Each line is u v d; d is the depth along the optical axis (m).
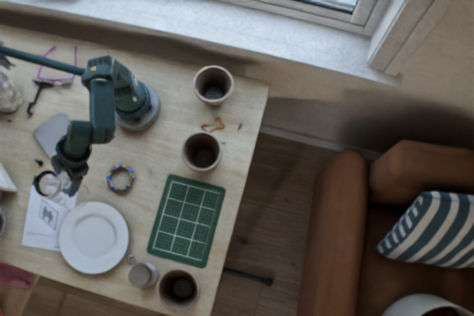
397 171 1.372
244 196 2.152
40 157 1.426
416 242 1.422
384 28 1.163
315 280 1.529
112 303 2.041
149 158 1.424
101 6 1.379
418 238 1.402
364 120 1.769
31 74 1.491
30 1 1.387
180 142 1.435
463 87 1.299
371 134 1.897
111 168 1.396
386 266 1.642
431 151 1.376
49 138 1.430
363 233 1.549
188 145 1.357
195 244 1.363
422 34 1.076
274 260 2.086
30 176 1.412
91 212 1.373
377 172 1.493
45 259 1.354
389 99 1.525
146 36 1.533
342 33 1.355
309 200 2.147
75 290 2.054
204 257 1.354
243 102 1.464
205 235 1.369
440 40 1.105
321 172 1.786
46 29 1.669
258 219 2.128
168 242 1.364
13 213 1.385
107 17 1.370
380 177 1.469
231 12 1.371
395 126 1.741
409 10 1.012
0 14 1.622
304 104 1.773
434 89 1.365
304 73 1.510
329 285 1.478
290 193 2.155
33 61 1.246
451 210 1.287
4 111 1.442
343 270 1.482
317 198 1.788
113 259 1.340
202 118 1.453
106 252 1.355
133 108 1.331
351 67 1.330
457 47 1.111
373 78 1.322
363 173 1.568
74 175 0.957
